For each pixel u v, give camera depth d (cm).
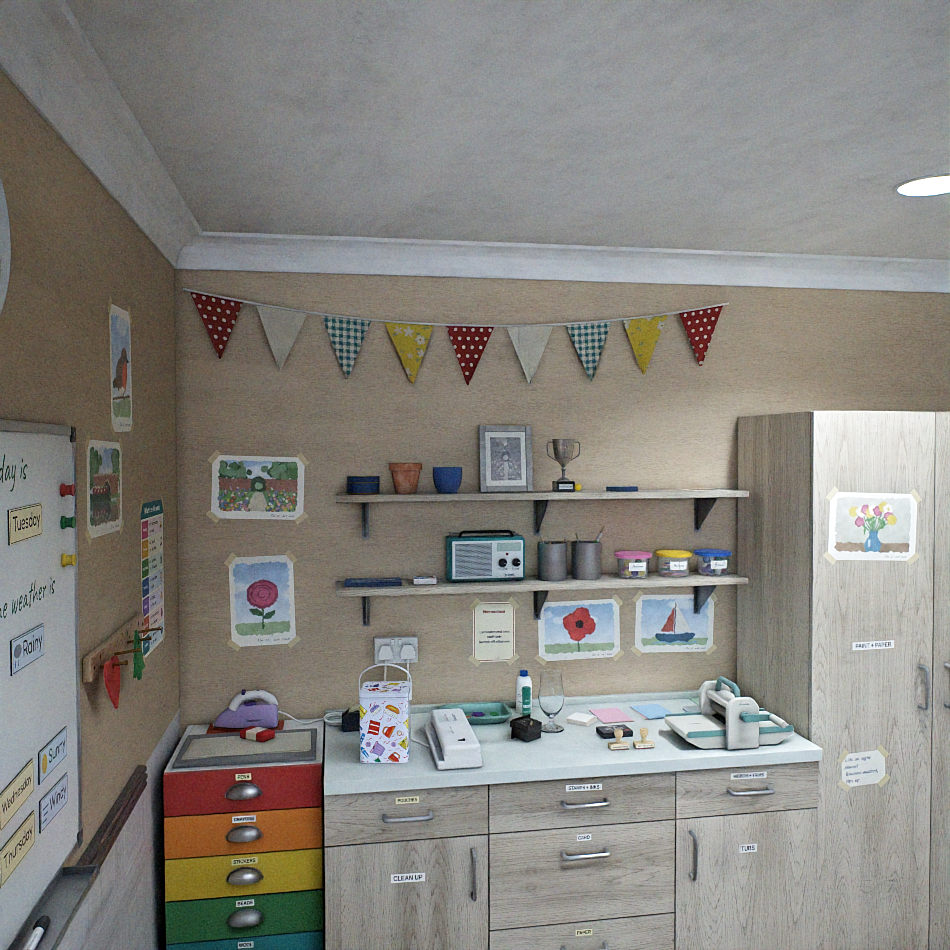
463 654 299.6
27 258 144.8
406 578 295.7
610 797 248.9
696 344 308.2
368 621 293.4
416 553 296.0
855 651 266.9
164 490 261.1
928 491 269.8
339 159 205.5
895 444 267.5
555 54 151.3
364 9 135.6
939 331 327.4
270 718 275.2
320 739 267.9
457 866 241.8
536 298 300.9
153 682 242.9
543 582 286.7
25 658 138.0
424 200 239.4
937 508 270.5
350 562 292.3
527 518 302.3
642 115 179.0
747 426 304.6
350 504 291.9
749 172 216.0
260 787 243.5
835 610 265.4
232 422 284.8
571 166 211.2
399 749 247.1
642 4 134.3
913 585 269.7
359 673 293.7
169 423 269.9
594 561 291.4
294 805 245.2
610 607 308.1
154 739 243.4
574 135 190.4
